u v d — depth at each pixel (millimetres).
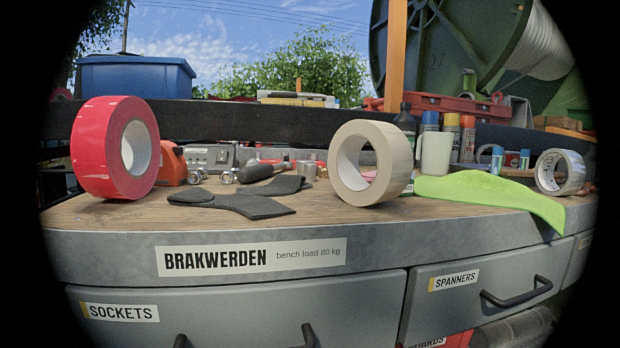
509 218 339
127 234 219
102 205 286
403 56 879
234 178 492
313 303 275
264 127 775
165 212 280
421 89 2248
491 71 1461
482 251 335
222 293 247
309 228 264
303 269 270
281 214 288
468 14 1648
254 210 289
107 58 717
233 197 346
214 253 243
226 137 753
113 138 265
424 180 581
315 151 816
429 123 822
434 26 2024
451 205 370
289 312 269
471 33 1641
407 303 324
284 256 262
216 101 729
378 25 2921
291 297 267
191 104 712
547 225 370
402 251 298
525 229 354
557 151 451
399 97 902
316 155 751
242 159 764
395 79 886
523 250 359
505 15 1349
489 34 1492
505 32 1370
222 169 548
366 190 328
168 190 385
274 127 783
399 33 861
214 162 558
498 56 1379
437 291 319
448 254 319
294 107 787
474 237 326
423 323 324
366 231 281
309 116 804
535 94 2898
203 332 249
